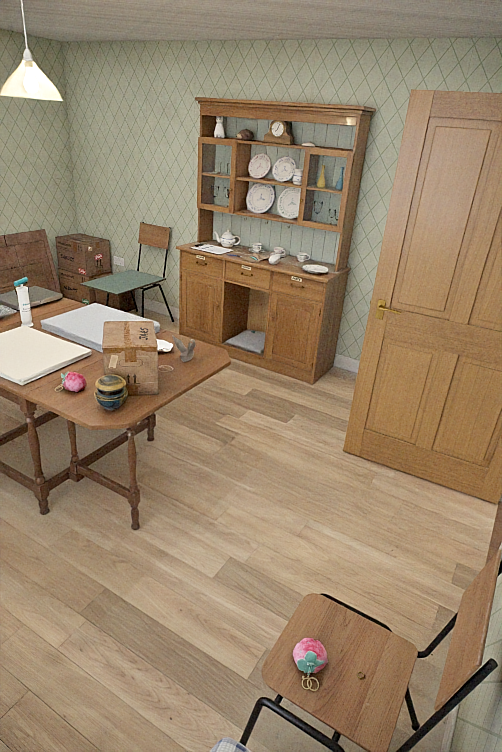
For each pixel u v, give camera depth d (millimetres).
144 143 4496
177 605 2066
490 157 2197
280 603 2110
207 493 2703
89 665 1816
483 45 2973
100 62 4430
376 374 2848
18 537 2332
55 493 2618
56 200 5014
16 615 1973
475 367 2562
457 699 1031
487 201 2256
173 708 1704
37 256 4904
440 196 2343
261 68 3708
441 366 2640
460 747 1385
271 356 4050
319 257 3974
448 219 2363
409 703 1652
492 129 2155
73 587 2108
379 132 3443
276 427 3349
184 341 2671
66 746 1579
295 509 2639
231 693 1762
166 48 4049
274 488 2780
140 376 2072
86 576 2163
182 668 1830
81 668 1804
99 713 1673
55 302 3070
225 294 4098
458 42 3031
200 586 2159
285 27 3122
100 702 1704
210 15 2946
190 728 1651
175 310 5008
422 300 2563
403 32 2991
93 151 4840
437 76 3150
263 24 3084
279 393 3781
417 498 2792
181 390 2187
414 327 2631
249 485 2788
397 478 2942
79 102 4714
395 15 2590
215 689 1771
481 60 3004
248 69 3761
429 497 2807
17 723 1628
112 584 2136
